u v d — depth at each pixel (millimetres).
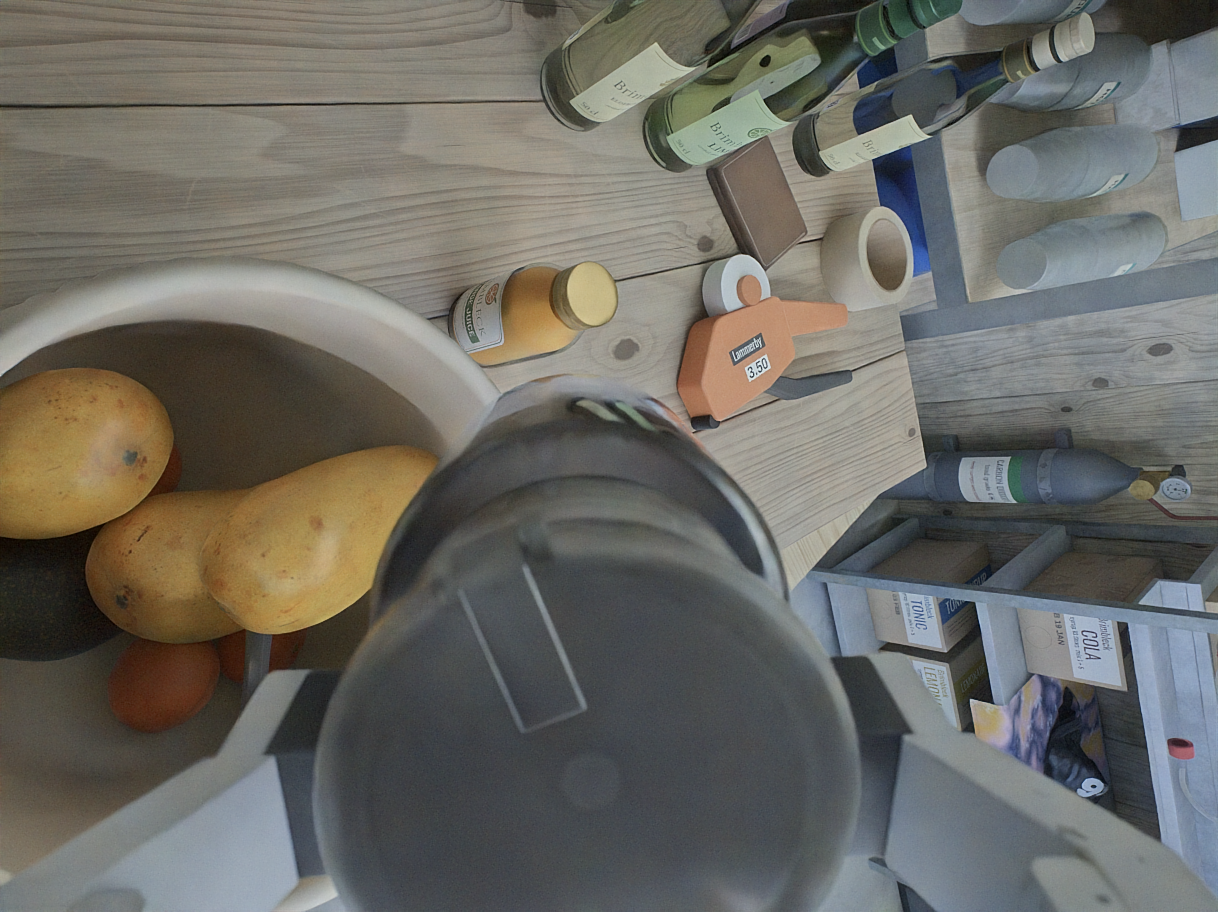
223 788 78
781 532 787
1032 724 1889
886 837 90
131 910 64
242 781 79
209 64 471
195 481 436
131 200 445
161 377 426
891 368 915
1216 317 1705
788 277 802
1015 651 1848
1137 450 1895
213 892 78
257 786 81
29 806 296
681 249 709
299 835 87
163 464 330
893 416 916
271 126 492
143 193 448
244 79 483
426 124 557
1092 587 1797
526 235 607
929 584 1868
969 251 953
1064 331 1940
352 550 308
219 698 441
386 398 392
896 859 89
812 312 778
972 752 81
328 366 405
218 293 256
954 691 2058
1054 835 71
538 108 616
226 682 444
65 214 426
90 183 433
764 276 735
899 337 927
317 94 510
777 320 738
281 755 83
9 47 413
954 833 81
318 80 511
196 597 327
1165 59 1170
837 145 771
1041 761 1913
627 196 671
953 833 81
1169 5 1397
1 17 412
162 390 427
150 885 72
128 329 392
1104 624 1710
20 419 297
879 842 90
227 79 477
